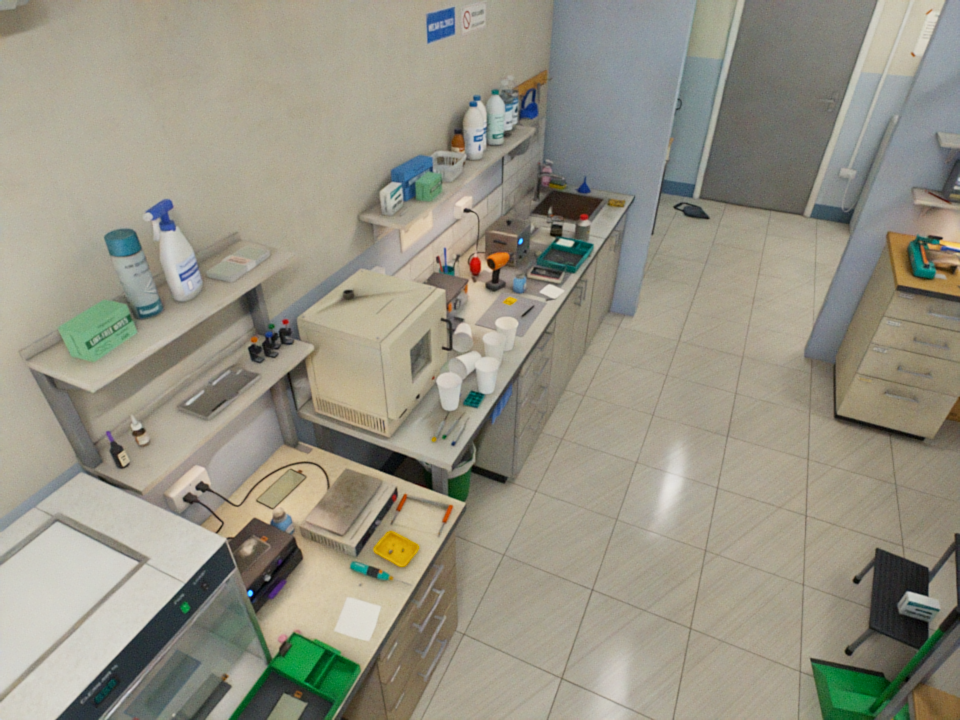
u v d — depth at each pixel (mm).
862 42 4827
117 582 1138
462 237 3062
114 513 1261
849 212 5491
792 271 4812
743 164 5646
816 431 3340
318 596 1662
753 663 2310
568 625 2426
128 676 1066
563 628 2416
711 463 3141
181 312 1382
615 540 2753
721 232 5379
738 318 4255
